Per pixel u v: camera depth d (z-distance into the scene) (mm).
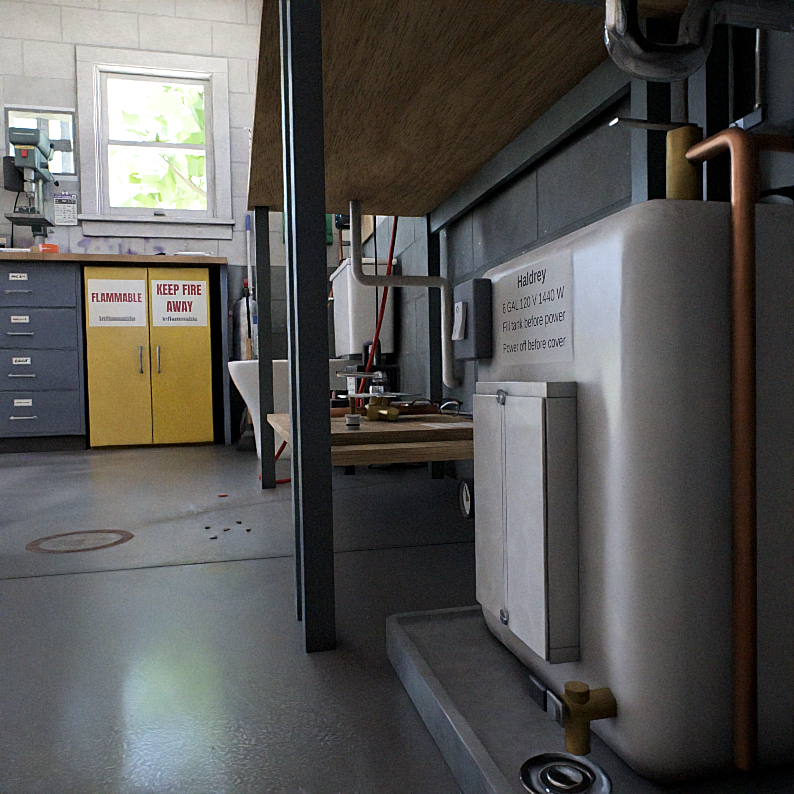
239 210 3960
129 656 763
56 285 3184
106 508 1692
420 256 2375
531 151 1353
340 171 1629
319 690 669
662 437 428
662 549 430
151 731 596
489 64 1091
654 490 430
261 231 1934
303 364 753
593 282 475
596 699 460
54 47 3708
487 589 615
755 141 624
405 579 1036
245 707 637
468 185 1714
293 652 764
